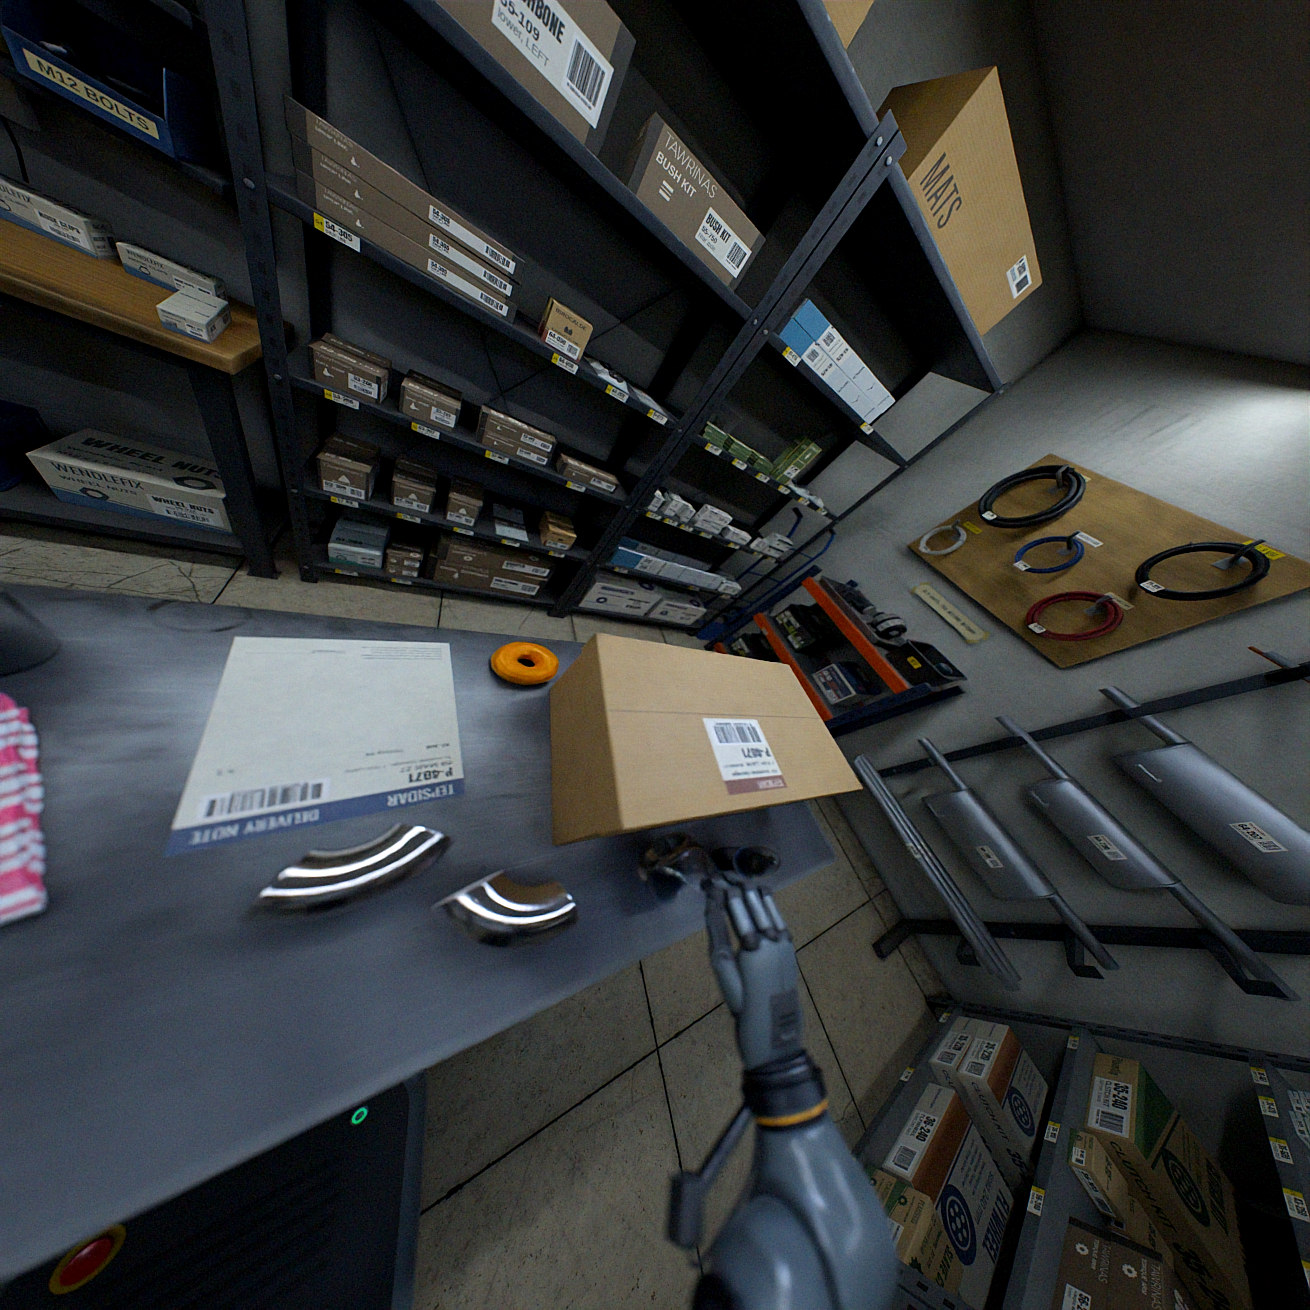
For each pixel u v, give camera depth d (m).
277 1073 0.254
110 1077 0.226
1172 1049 1.127
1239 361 1.227
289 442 0.957
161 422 1.152
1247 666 1.128
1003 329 1.484
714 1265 0.204
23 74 0.566
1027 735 1.417
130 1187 0.208
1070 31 0.830
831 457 1.852
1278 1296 0.824
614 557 1.673
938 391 1.670
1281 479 1.132
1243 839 1.000
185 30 0.666
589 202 0.901
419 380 1.003
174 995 0.254
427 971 0.321
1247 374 1.211
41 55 0.557
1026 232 0.949
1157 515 1.284
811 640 1.940
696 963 1.152
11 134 0.700
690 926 0.456
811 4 0.584
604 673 0.435
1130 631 1.291
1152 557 1.222
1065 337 1.574
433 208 0.695
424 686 0.495
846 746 2.072
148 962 0.258
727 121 0.885
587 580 1.729
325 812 0.358
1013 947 1.430
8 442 0.961
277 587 1.302
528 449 1.147
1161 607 1.245
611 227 0.997
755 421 1.600
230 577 1.245
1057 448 1.557
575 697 0.494
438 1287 0.619
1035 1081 1.168
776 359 1.169
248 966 0.277
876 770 1.834
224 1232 0.468
